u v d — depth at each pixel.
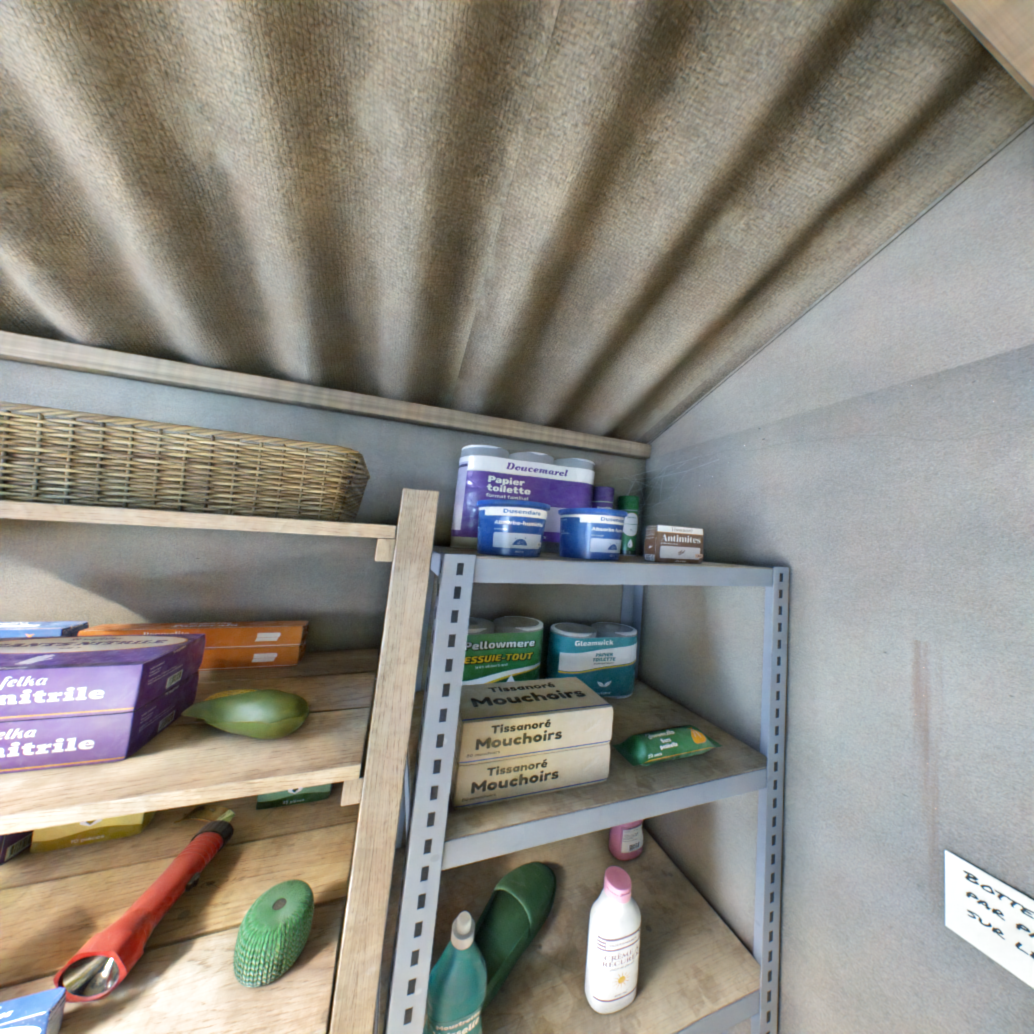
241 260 0.534
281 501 0.404
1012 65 0.303
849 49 0.380
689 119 0.415
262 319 0.624
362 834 0.360
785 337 0.662
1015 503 0.391
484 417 0.828
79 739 0.339
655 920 0.615
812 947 0.509
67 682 0.339
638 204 0.491
